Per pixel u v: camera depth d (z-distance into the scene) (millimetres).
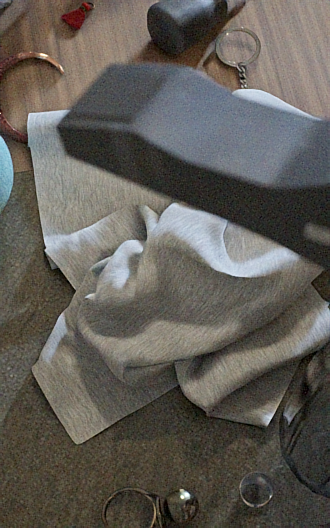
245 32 762
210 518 640
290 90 753
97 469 648
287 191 229
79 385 664
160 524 622
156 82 250
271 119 245
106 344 654
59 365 664
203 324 660
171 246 654
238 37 768
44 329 680
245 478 644
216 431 660
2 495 640
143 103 244
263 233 240
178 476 648
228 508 642
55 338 670
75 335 676
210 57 761
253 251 697
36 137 721
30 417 659
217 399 644
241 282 655
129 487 639
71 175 719
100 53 759
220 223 670
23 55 750
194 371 656
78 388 664
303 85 755
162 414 662
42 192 714
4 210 709
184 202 245
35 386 666
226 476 649
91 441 655
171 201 707
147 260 656
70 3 774
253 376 654
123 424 659
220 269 650
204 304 666
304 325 677
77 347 673
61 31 765
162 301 669
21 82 748
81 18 765
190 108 246
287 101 749
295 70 759
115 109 245
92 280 683
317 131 241
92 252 689
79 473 647
